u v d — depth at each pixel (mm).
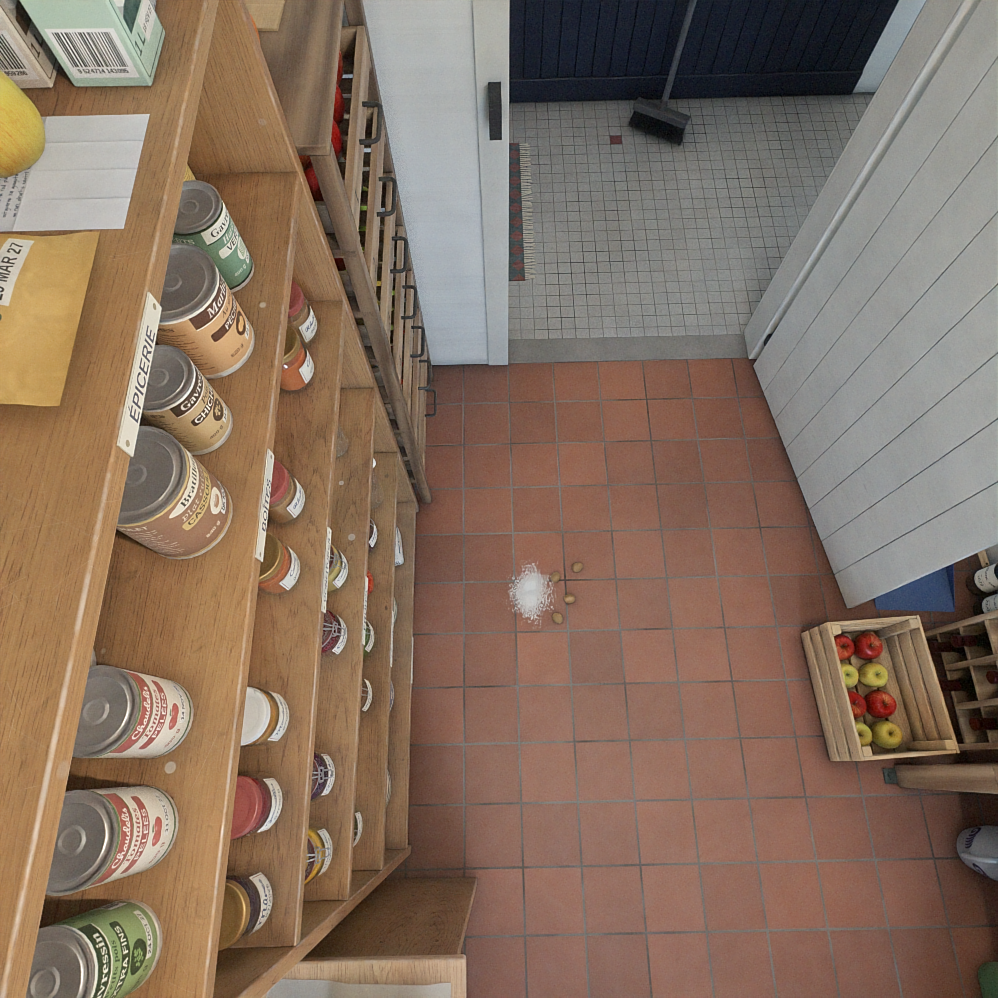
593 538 2182
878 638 1982
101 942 528
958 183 1372
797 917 1796
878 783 1911
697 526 2193
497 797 1908
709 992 1738
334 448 1099
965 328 1423
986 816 1878
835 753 1884
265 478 769
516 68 2751
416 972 1000
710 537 2179
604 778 1923
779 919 1794
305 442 1094
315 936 929
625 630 2074
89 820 545
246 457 776
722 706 1991
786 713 1982
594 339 2455
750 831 1871
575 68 2758
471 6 1274
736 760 1937
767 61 2745
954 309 1443
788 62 2751
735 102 2875
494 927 1795
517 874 1839
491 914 1805
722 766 1932
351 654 1267
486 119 1491
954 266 1421
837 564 2090
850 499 1956
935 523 1624
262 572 911
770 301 2212
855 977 1746
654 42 2663
